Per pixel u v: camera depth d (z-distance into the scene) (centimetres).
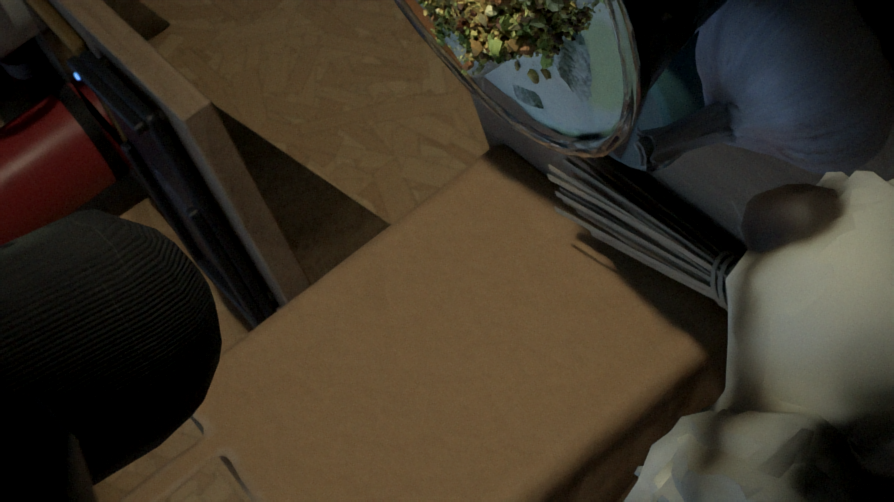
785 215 18.8
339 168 98.3
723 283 52.5
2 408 6.1
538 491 55.4
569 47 24.6
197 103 66.4
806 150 36.3
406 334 61.9
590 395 57.1
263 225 72.5
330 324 63.6
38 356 11.7
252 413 61.4
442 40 26.5
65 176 94.0
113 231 12.8
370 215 85.4
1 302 11.8
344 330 63.1
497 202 65.8
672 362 57.2
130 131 75.1
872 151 37.2
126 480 85.1
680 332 57.9
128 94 70.3
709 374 59.0
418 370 60.4
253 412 61.4
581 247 62.5
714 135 36.9
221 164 68.8
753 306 18.9
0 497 5.4
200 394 13.1
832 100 35.0
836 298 18.0
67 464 5.6
